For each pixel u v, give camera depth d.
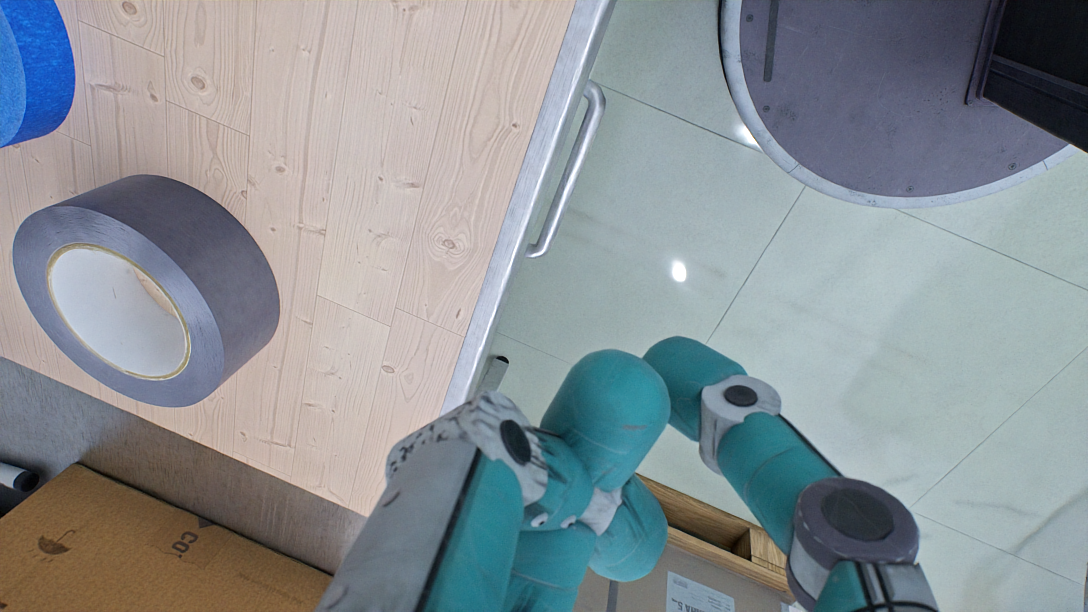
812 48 0.752
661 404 0.089
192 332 0.304
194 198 0.312
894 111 0.765
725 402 0.104
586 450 0.089
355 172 0.292
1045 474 1.245
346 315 0.339
